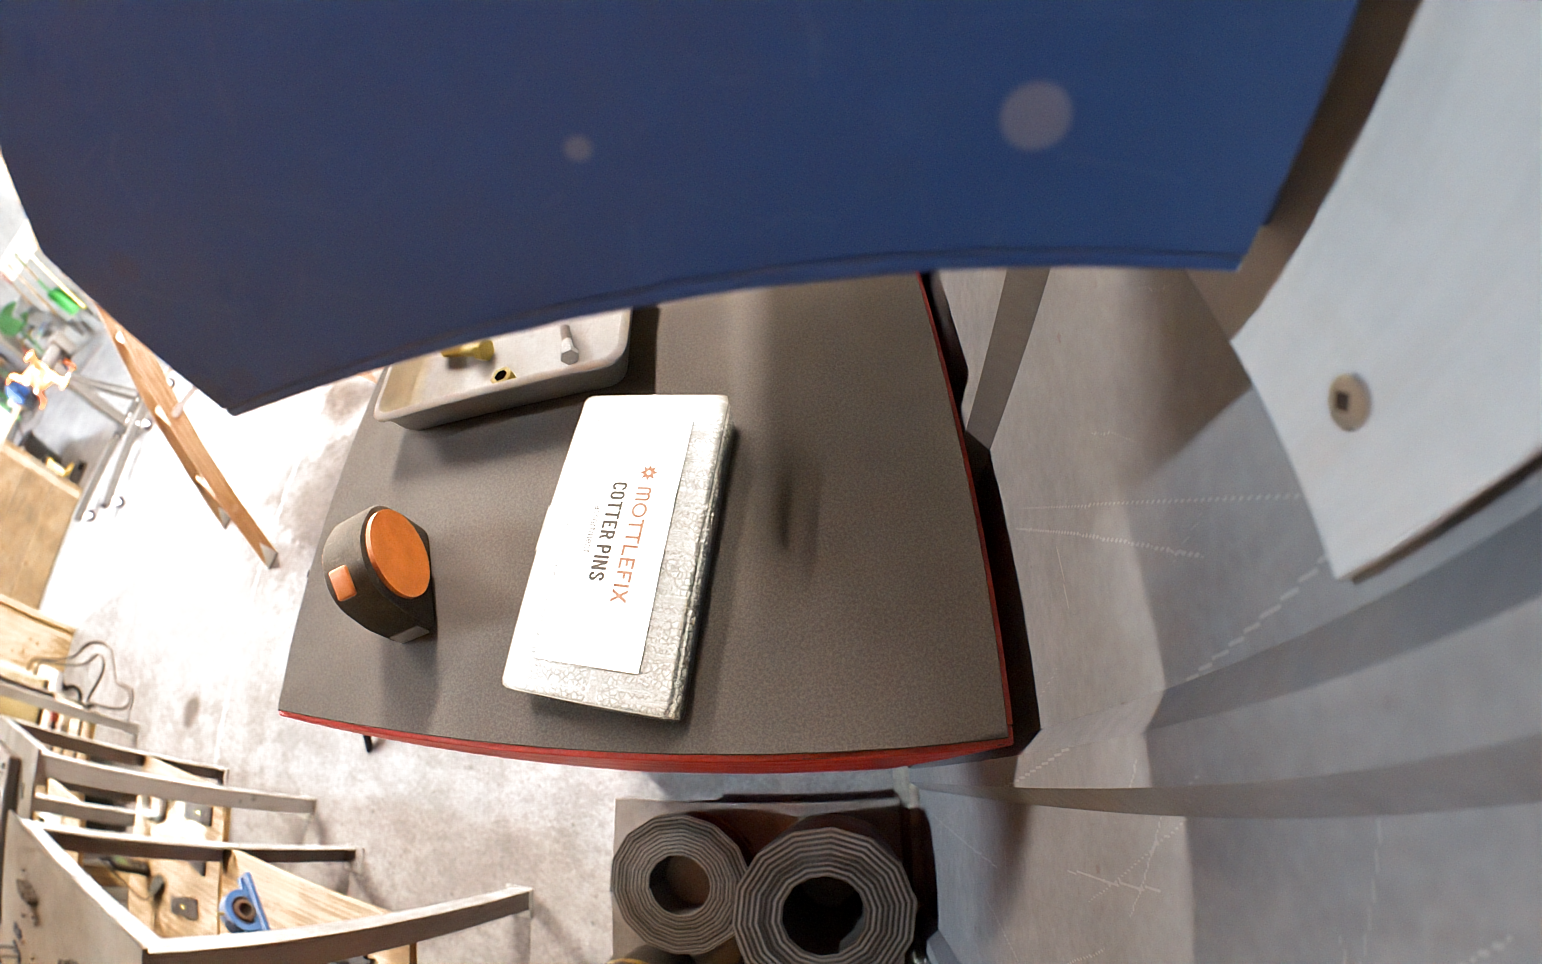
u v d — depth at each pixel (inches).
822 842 24.54
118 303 2.61
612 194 2.71
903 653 11.76
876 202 2.79
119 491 82.08
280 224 2.49
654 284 3.32
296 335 3.35
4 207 81.47
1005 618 13.67
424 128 2.19
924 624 11.98
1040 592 11.04
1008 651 13.44
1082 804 8.16
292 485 67.90
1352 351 2.34
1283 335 2.98
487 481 15.66
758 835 35.34
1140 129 2.17
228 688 53.55
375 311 3.28
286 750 48.73
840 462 14.16
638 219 2.87
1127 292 6.39
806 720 11.41
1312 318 2.65
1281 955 3.06
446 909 30.04
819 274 3.27
